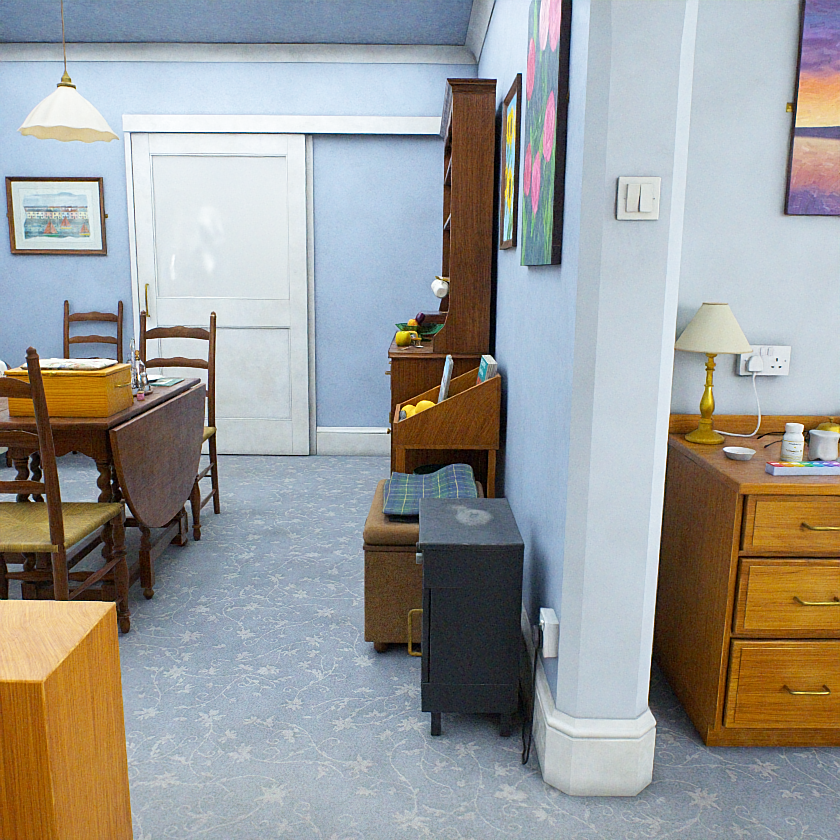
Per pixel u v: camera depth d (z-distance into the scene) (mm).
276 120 4841
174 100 4900
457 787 1894
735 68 2235
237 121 4843
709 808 1824
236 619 2795
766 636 1963
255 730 2119
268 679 2386
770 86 2244
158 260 5040
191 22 4365
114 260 5087
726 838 1725
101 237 5056
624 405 1712
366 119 4839
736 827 1760
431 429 3044
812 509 1879
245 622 2772
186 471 3256
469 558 1999
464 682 2065
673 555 2362
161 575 3186
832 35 2194
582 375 1722
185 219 4991
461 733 2118
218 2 4033
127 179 4919
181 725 2137
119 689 1020
